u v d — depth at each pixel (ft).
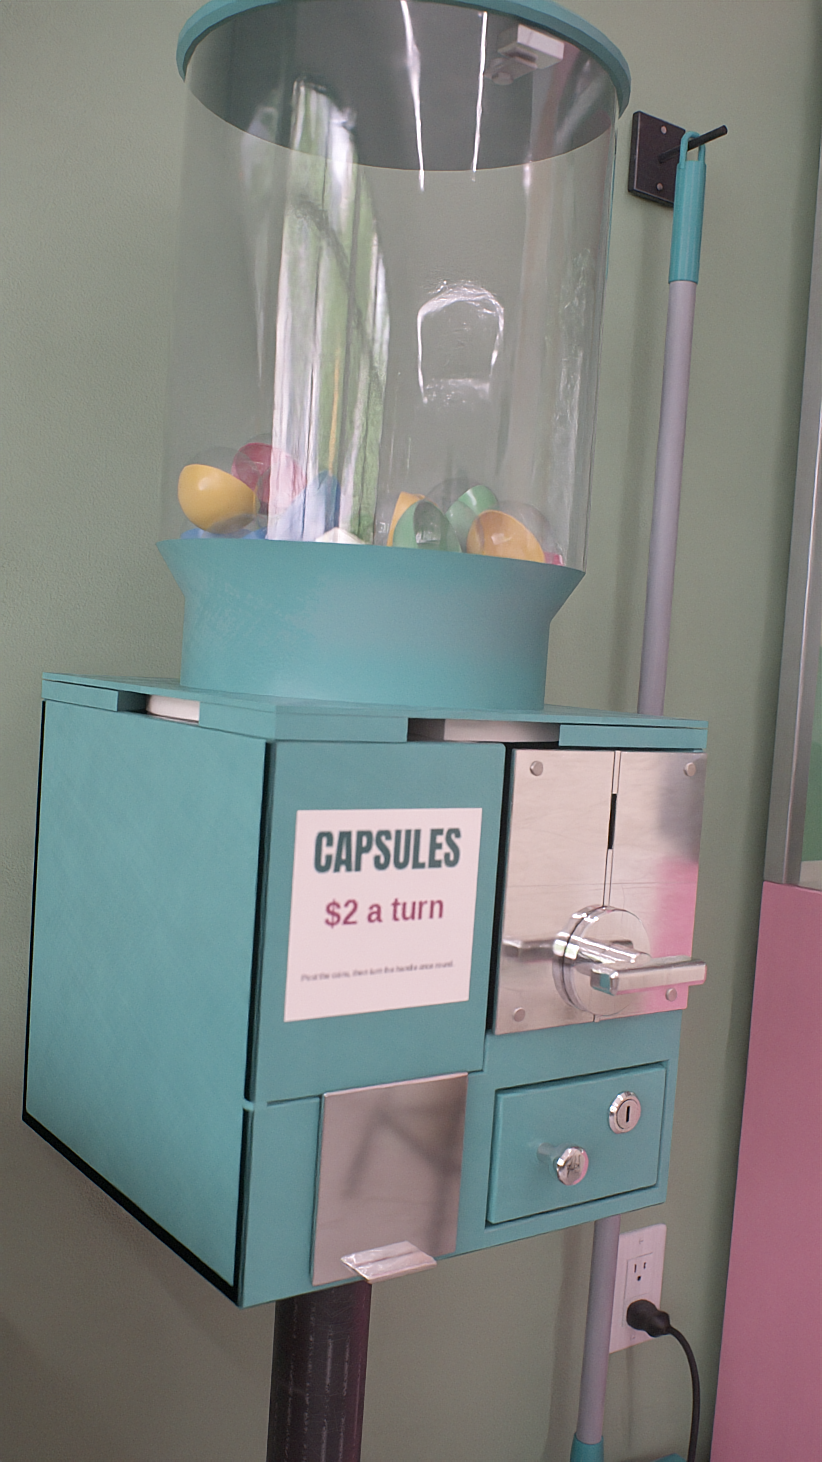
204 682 2.541
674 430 3.900
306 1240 2.216
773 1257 4.355
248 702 2.166
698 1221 4.550
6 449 2.993
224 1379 3.522
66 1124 2.718
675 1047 2.687
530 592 2.506
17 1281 3.170
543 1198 2.506
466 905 2.347
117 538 3.161
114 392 3.125
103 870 2.596
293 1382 2.755
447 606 2.424
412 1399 3.896
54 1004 2.778
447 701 2.443
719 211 4.204
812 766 4.437
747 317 4.315
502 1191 2.446
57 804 2.784
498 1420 4.100
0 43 2.904
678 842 2.622
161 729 2.410
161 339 3.180
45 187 2.990
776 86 4.307
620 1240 4.315
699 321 4.193
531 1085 2.496
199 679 2.556
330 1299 2.735
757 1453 4.382
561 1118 2.515
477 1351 4.026
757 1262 4.406
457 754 2.310
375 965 2.247
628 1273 4.343
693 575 4.270
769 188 4.326
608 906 2.530
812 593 4.326
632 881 2.559
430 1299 3.903
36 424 3.027
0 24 2.900
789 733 4.357
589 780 2.473
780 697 4.389
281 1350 2.776
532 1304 4.139
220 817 2.231
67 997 2.724
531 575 2.473
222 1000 2.214
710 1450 4.699
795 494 4.356
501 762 2.367
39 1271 3.200
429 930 2.306
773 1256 4.355
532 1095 2.468
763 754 4.533
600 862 2.507
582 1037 2.537
